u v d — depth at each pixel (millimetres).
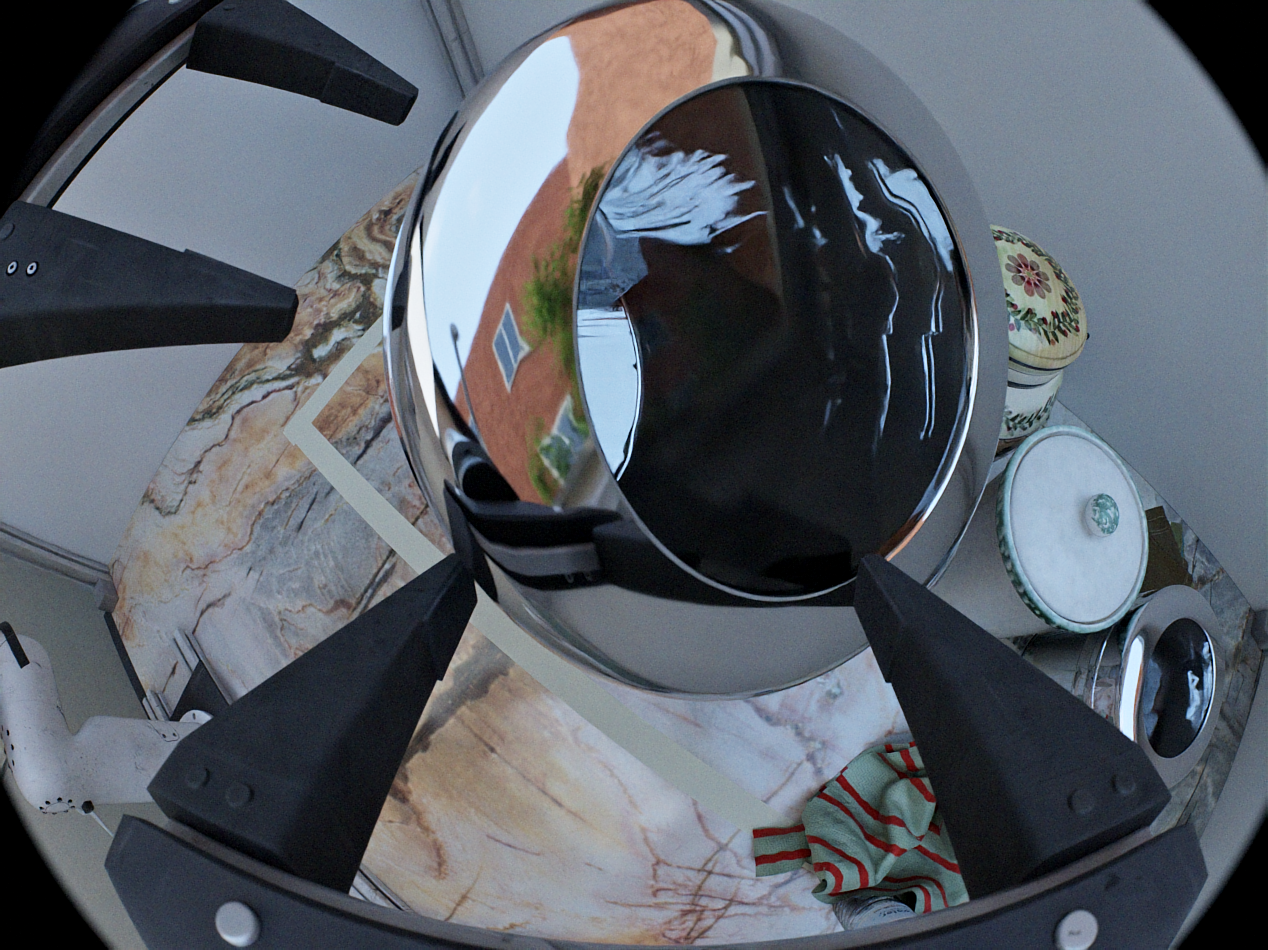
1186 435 394
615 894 429
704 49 81
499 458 84
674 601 103
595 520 93
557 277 81
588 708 491
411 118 687
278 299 86
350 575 553
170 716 501
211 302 76
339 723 70
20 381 332
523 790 470
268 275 659
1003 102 308
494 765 479
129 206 383
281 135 524
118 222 380
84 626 735
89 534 542
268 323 90
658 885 429
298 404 635
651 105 80
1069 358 301
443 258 74
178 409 631
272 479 603
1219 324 274
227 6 75
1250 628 398
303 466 604
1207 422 355
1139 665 266
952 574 437
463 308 77
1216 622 260
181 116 369
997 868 51
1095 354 444
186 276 72
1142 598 300
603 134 78
